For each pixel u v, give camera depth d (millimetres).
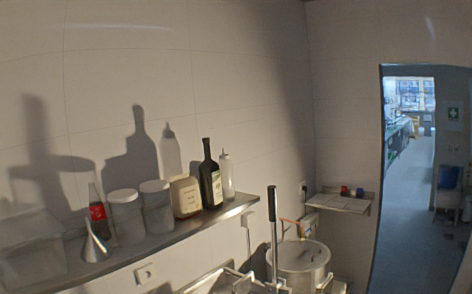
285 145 1925
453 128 3146
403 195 4468
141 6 1051
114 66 998
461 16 1210
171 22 1175
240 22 1516
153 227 997
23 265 636
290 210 2034
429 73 3361
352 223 2151
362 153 2011
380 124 1880
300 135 2076
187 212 1050
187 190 1047
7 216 678
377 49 1779
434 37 1453
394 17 1626
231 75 1488
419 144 8335
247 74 1586
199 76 1324
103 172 994
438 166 3503
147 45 1098
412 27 1554
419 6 1456
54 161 844
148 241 889
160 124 1180
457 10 1217
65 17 807
